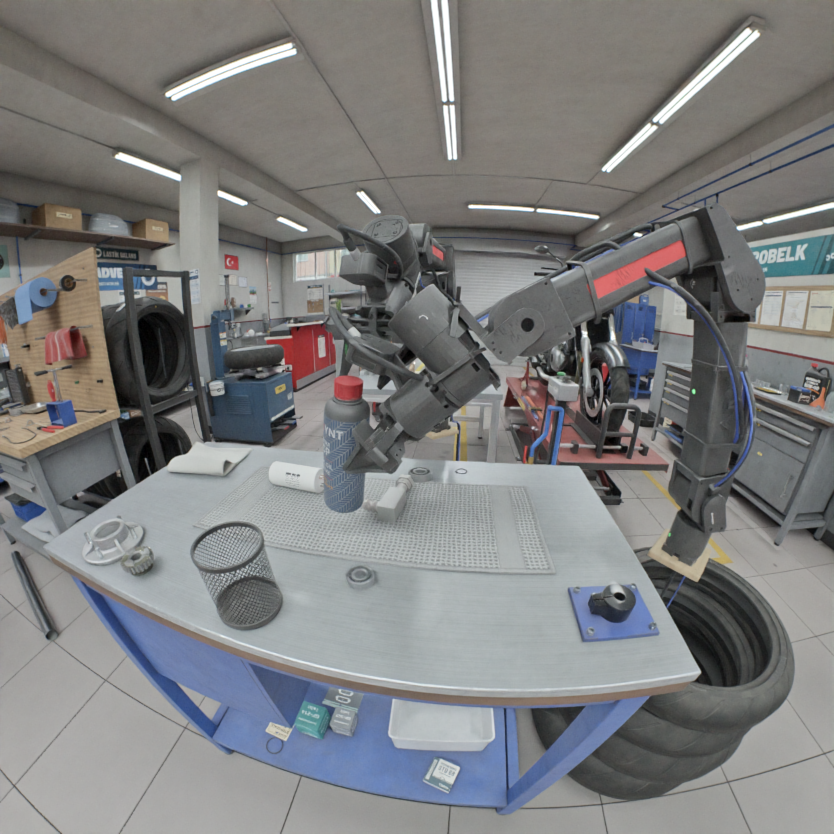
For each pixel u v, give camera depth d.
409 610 0.336
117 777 0.476
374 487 0.596
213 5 0.886
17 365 1.199
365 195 4.547
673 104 1.481
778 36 0.654
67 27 0.671
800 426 1.228
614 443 1.701
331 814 0.529
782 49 0.708
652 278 0.242
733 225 0.196
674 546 0.356
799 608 0.887
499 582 0.373
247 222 5.359
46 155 1.576
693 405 0.310
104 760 0.504
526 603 0.336
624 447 1.610
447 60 1.522
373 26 1.243
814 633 0.747
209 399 2.910
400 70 1.700
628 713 0.255
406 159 3.355
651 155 2.396
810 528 1.338
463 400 0.321
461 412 4.039
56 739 0.496
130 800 0.434
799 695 0.565
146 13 0.796
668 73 1.249
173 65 1.234
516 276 6.952
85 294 1.023
